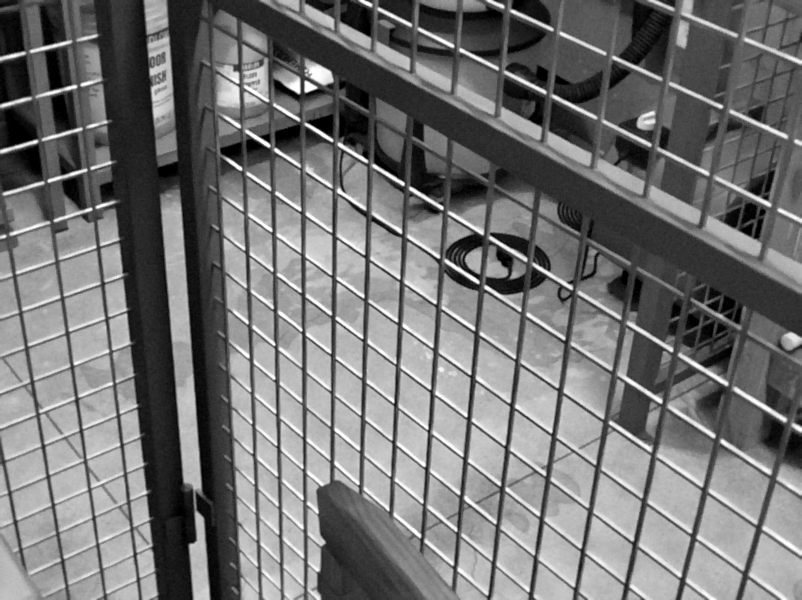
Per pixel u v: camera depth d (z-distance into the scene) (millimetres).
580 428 2414
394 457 1298
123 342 2574
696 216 881
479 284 1083
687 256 872
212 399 1568
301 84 1180
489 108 1002
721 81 2904
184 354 2550
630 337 2654
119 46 1308
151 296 1499
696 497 2273
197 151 1366
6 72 3109
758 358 2260
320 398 2456
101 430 2357
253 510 1624
